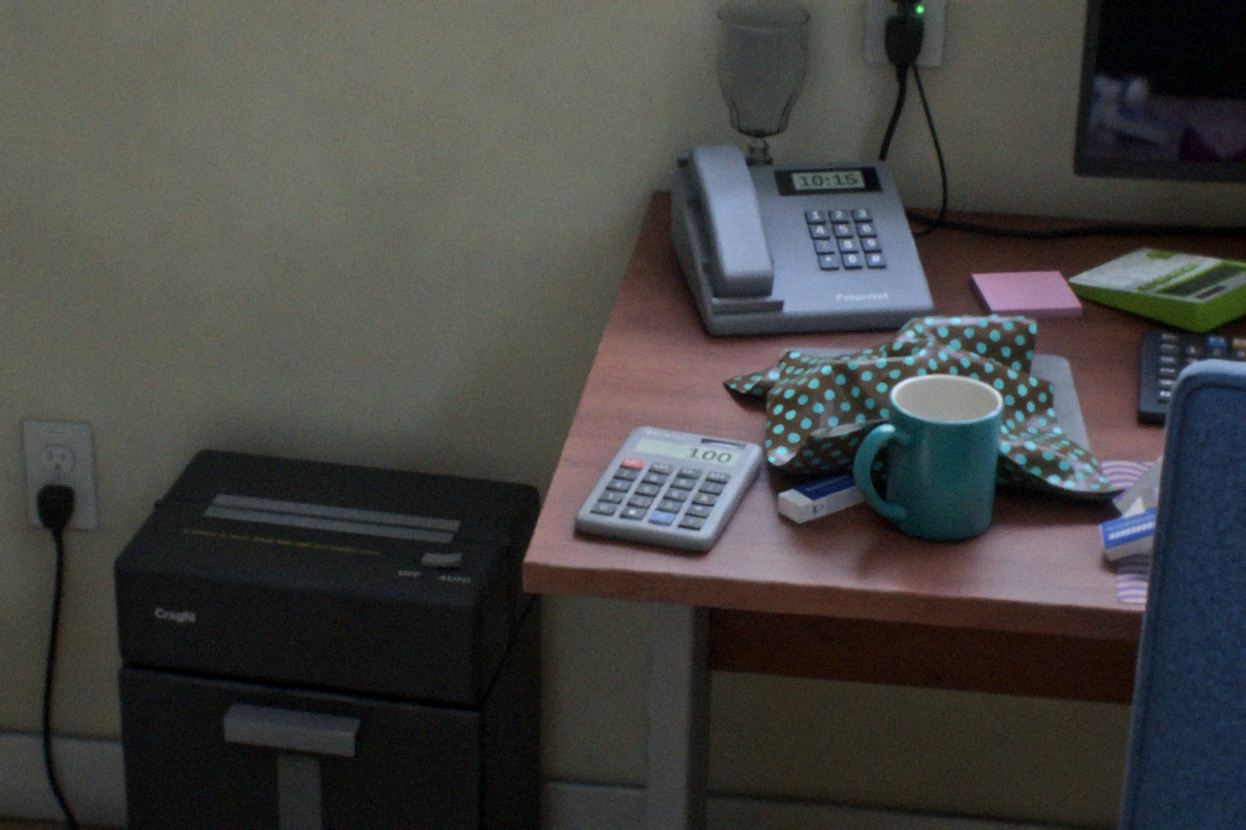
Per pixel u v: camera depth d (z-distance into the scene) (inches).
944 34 103.14
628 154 106.71
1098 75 95.04
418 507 108.30
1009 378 88.87
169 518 107.20
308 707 105.24
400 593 102.71
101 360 113.09
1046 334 96.02
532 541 82.65
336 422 112.85
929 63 103.58
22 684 119.76
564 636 115.44
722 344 94.88
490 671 104.78
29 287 112.20
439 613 102.51
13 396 114.26
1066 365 93.49
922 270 97.42
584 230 108.18
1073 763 114.76
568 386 110.90
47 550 116.96
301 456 113.67
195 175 109.34
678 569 81.31
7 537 116.95
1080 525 84.05
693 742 103.69
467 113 106.88
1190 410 71.75
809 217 98.83
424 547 105.53
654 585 81.33
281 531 106.45
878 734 115.39
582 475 86.35
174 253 110.79
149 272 111.26
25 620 118.46
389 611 102.89
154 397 113.45
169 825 108.64
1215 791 74.18
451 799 105.62
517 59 105.77
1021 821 115.99
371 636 103.47
